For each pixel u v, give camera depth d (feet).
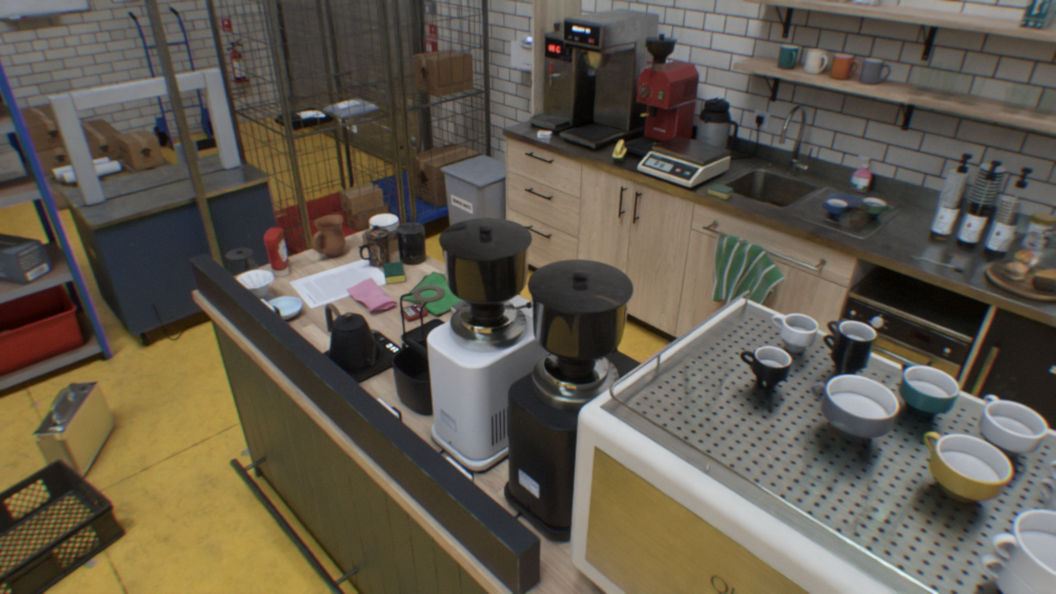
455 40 15.963
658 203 10.648
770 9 10.299
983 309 8.448
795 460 3.205
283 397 6.738
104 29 19.013
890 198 9.865
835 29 9.716
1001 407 3.301
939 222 8.564
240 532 8.284
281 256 7.641
